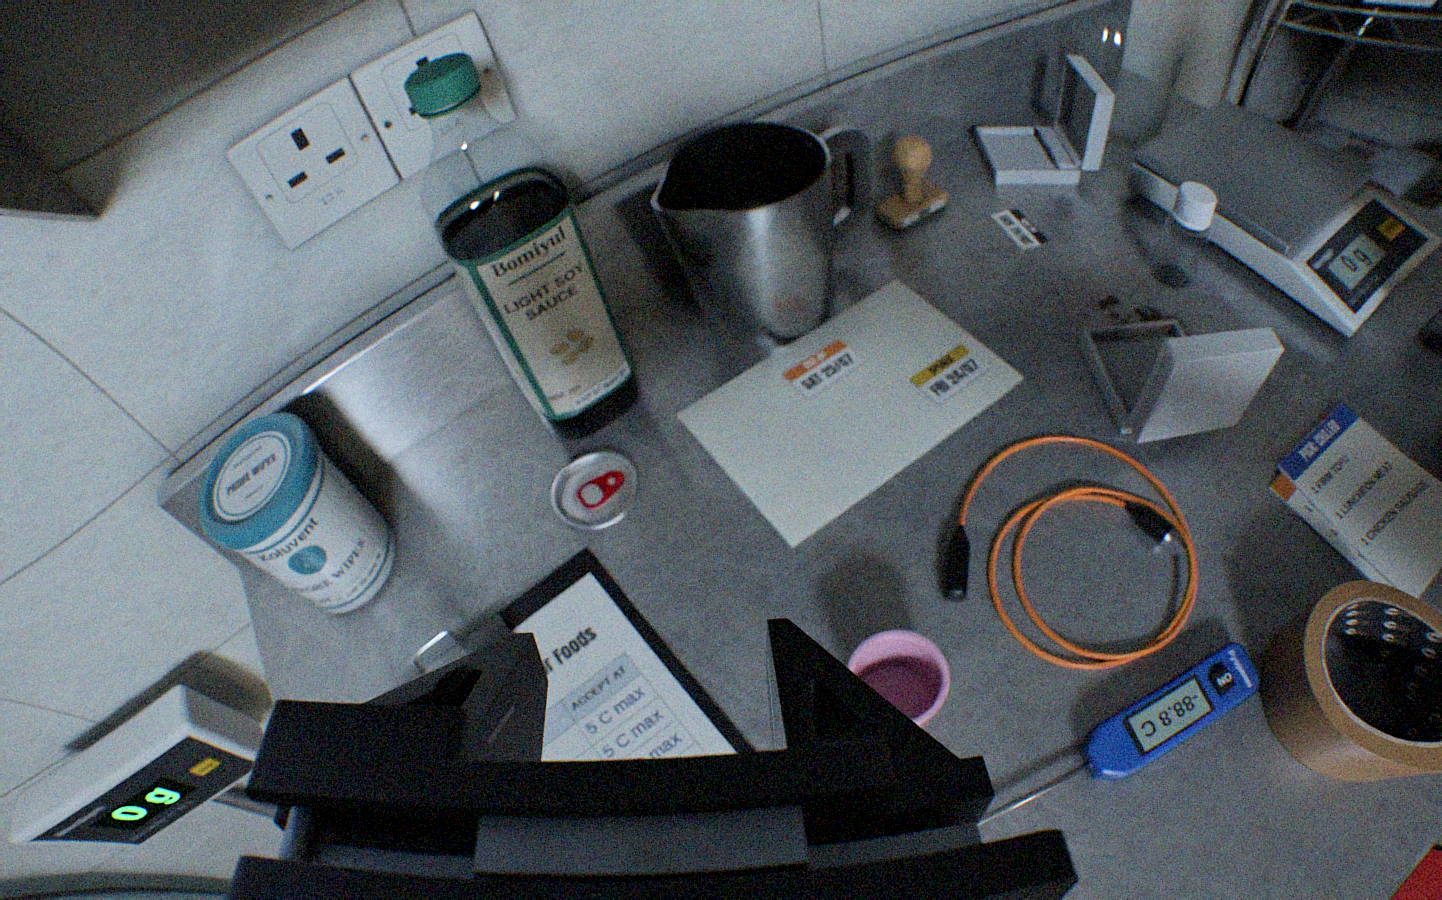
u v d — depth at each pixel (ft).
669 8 1.448
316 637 1.471
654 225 1.715
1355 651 1.056
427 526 1.589
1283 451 1.318
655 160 1.734
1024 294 1.684
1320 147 1.620
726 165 1.644
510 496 1.596
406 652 1.418
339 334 1.544
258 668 2.050
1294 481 1.259
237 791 1.961
